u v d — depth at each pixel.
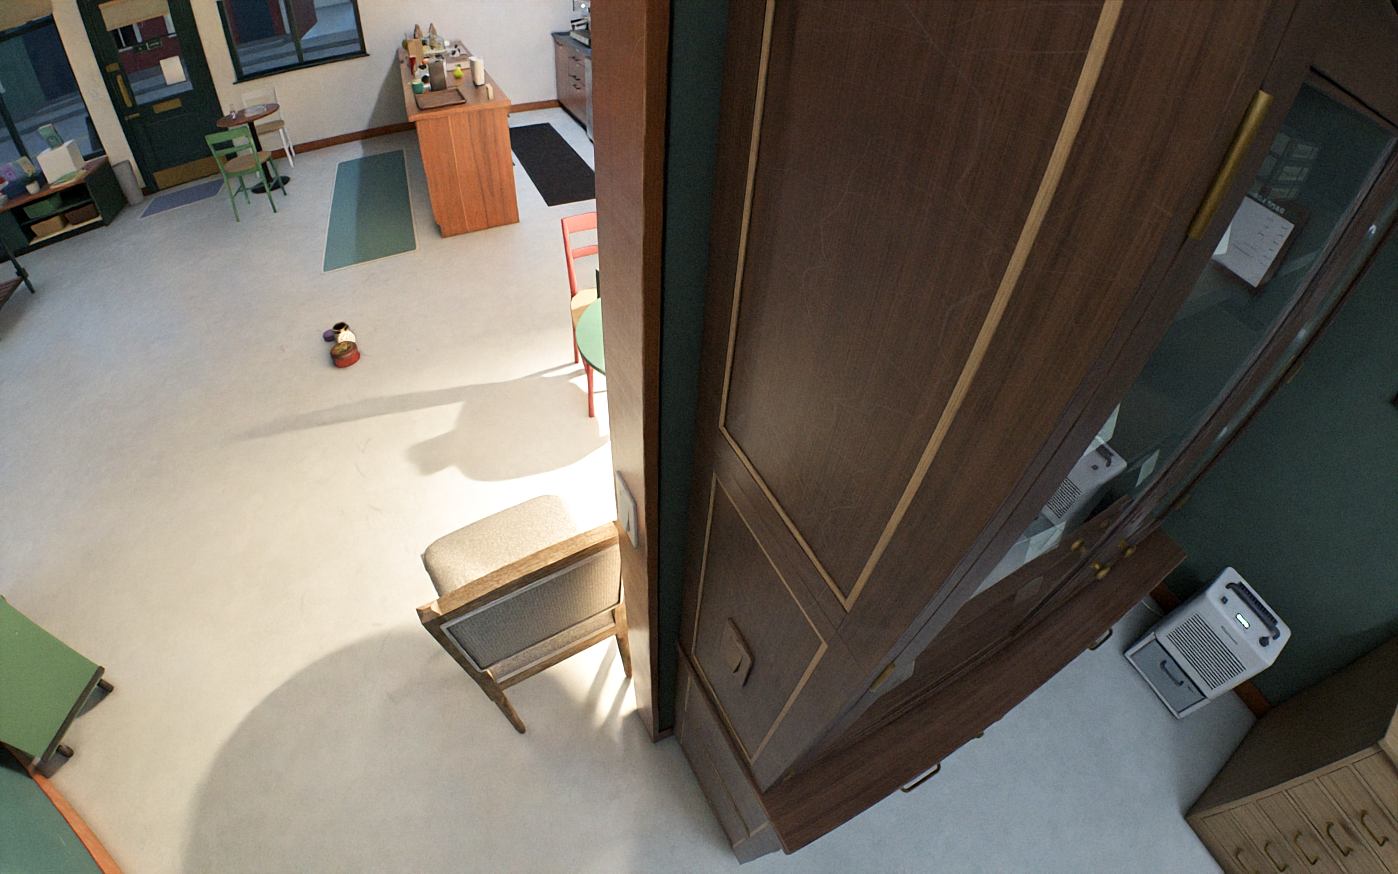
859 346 0.365
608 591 1.279
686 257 0.528
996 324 0.258
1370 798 0.865
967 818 1.516
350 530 2.120
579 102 5.495
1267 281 0.336
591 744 1.652
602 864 1.397
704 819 1.512
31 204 3.668
